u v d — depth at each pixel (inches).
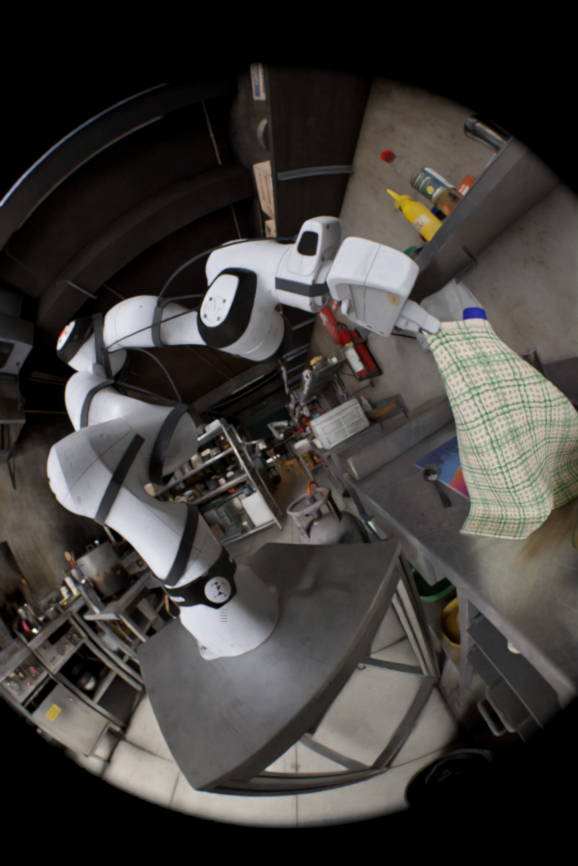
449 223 6.61
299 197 19.06
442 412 25.74
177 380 182.14
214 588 9.20
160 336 12.88
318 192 18.57
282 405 488.24
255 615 9.92
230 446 105.01
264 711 4.43
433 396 36.32
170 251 58.81
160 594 61.53
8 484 30.69
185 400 240.74
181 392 212.66
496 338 6.03
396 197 8.98
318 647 7.50
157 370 145.26
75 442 6.85
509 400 6.34
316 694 4.94
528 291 8.64
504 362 5.79
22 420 30.75
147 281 66.92
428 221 8.55
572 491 4.36
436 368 31.43
